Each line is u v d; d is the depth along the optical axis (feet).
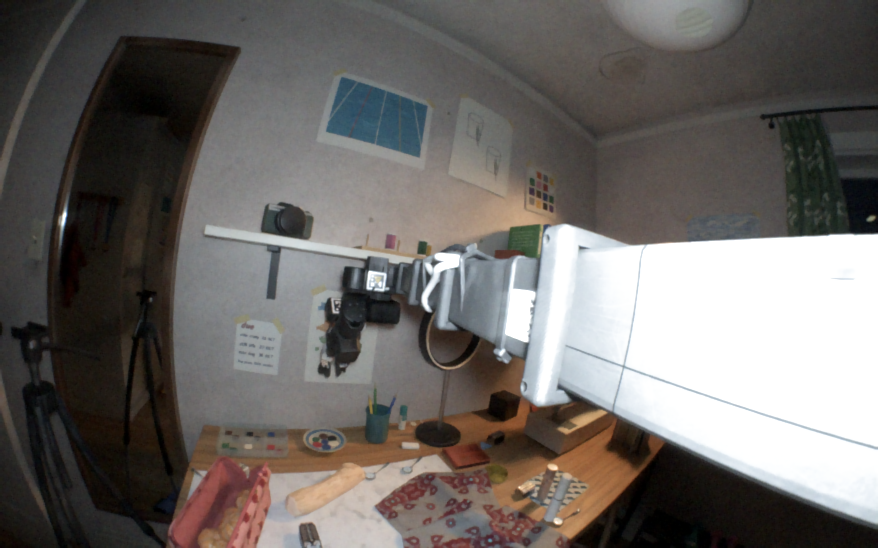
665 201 3.610
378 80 2.557
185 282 1.778
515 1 2.268
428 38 2.813
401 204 2.804
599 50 2.685
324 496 1.371
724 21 0.724
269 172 2.115
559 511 1.543
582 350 0.235
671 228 3.512
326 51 2.226
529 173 3.766
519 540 1.274
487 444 2.539
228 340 1.994
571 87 3.627
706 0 0.669
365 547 1.125
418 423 2.867
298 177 2.258
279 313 2.240
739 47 1.506
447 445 2.451
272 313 2.206
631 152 4.158
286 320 2.275
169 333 1.635
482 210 3.349
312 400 2.403
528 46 2.988
